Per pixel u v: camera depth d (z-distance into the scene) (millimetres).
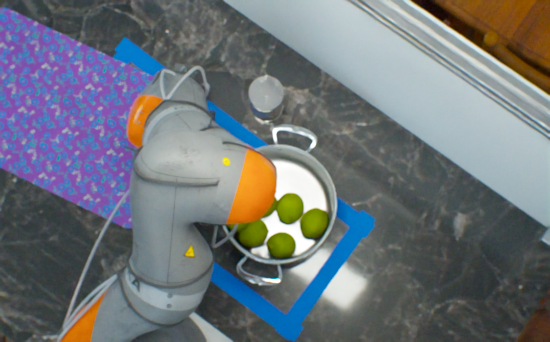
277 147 1976
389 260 2037
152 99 1724
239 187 1367
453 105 1764
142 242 1417
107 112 2093
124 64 2114
